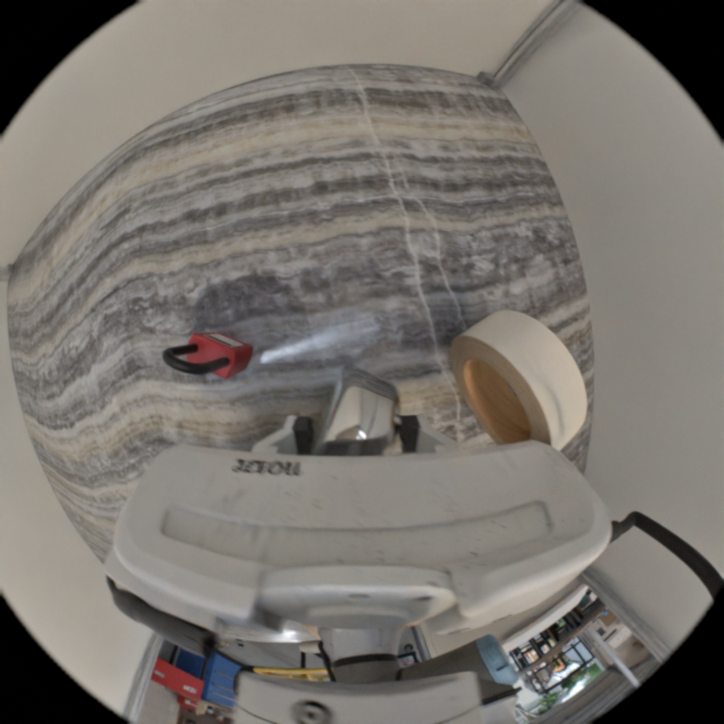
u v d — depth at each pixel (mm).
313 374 203
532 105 150
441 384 217
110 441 184
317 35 95
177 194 162
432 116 177
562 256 217
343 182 182
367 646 179
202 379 192
